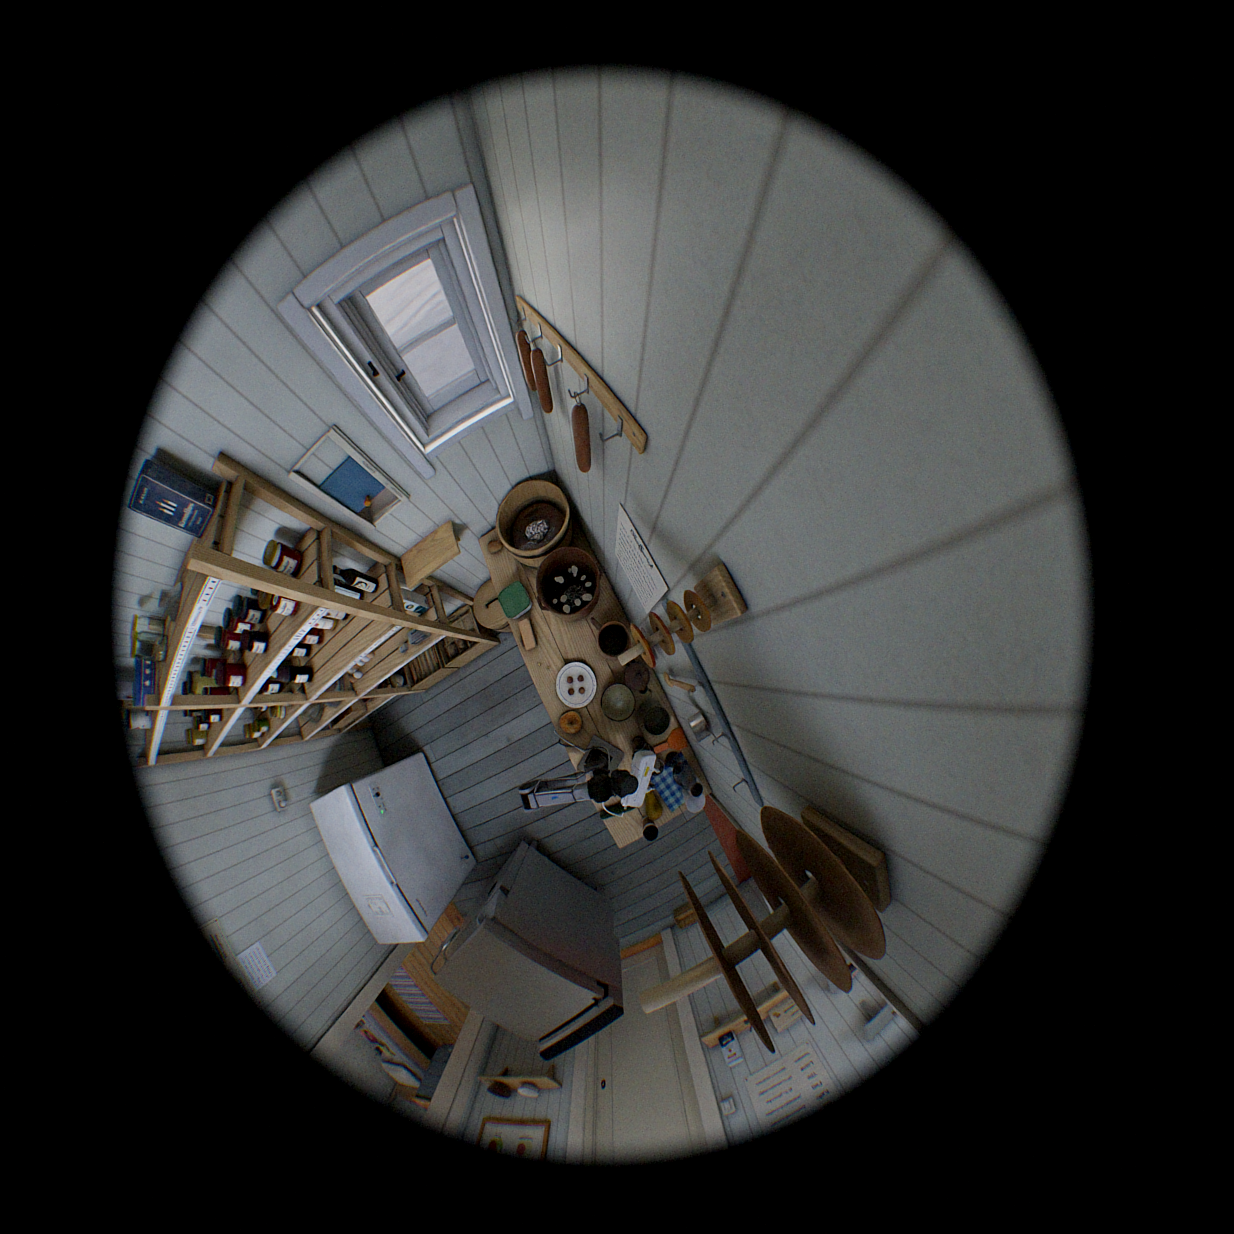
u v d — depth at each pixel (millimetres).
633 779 740
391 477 658
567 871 1601
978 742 56
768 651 266
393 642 1178
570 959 841
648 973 1202
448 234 241
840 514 123
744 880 1543
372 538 791
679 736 1029
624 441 365
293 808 797
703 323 134
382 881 832
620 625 940
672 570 439
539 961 763
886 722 129
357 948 626
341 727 1417
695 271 108
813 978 579
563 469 932
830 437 105
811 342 82
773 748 333
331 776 1182
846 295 52
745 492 198
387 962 705
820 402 99
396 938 756
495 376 632
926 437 56
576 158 78
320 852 815
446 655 1703
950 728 76
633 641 1102
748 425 158
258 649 445
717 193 56
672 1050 579
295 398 282
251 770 636
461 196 168
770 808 262
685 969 1069
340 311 241
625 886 1573
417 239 218
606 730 1042
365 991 463
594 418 421
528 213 176
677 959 1164
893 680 118
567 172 95
